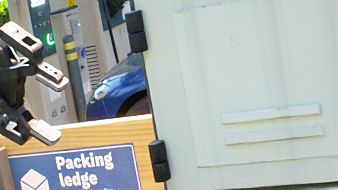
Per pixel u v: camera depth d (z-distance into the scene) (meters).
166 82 0.594
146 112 4.752
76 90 7.221
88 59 7.921
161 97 0.599
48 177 1.427
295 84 0.546
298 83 0.544
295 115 0.548
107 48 7.876
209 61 0.572
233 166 0.584
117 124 1.332
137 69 4.766
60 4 7.931
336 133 0.539
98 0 7.786
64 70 7.463
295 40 0.538
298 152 0.556
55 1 7.951
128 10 8.320
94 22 7.793
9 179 1.457
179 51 0.582
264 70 0.554
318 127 0.542
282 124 0.557
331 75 0.532
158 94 0.599
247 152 0.574
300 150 0.555
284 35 0.541
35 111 6.972
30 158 1.437
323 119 0.542
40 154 1.423
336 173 0.547
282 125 0.557
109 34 7.933
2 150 1.446
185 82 0.585
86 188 1.393
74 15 7.484
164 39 0.587
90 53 7.888
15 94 0.979
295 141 0.555
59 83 0.942
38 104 6.939
